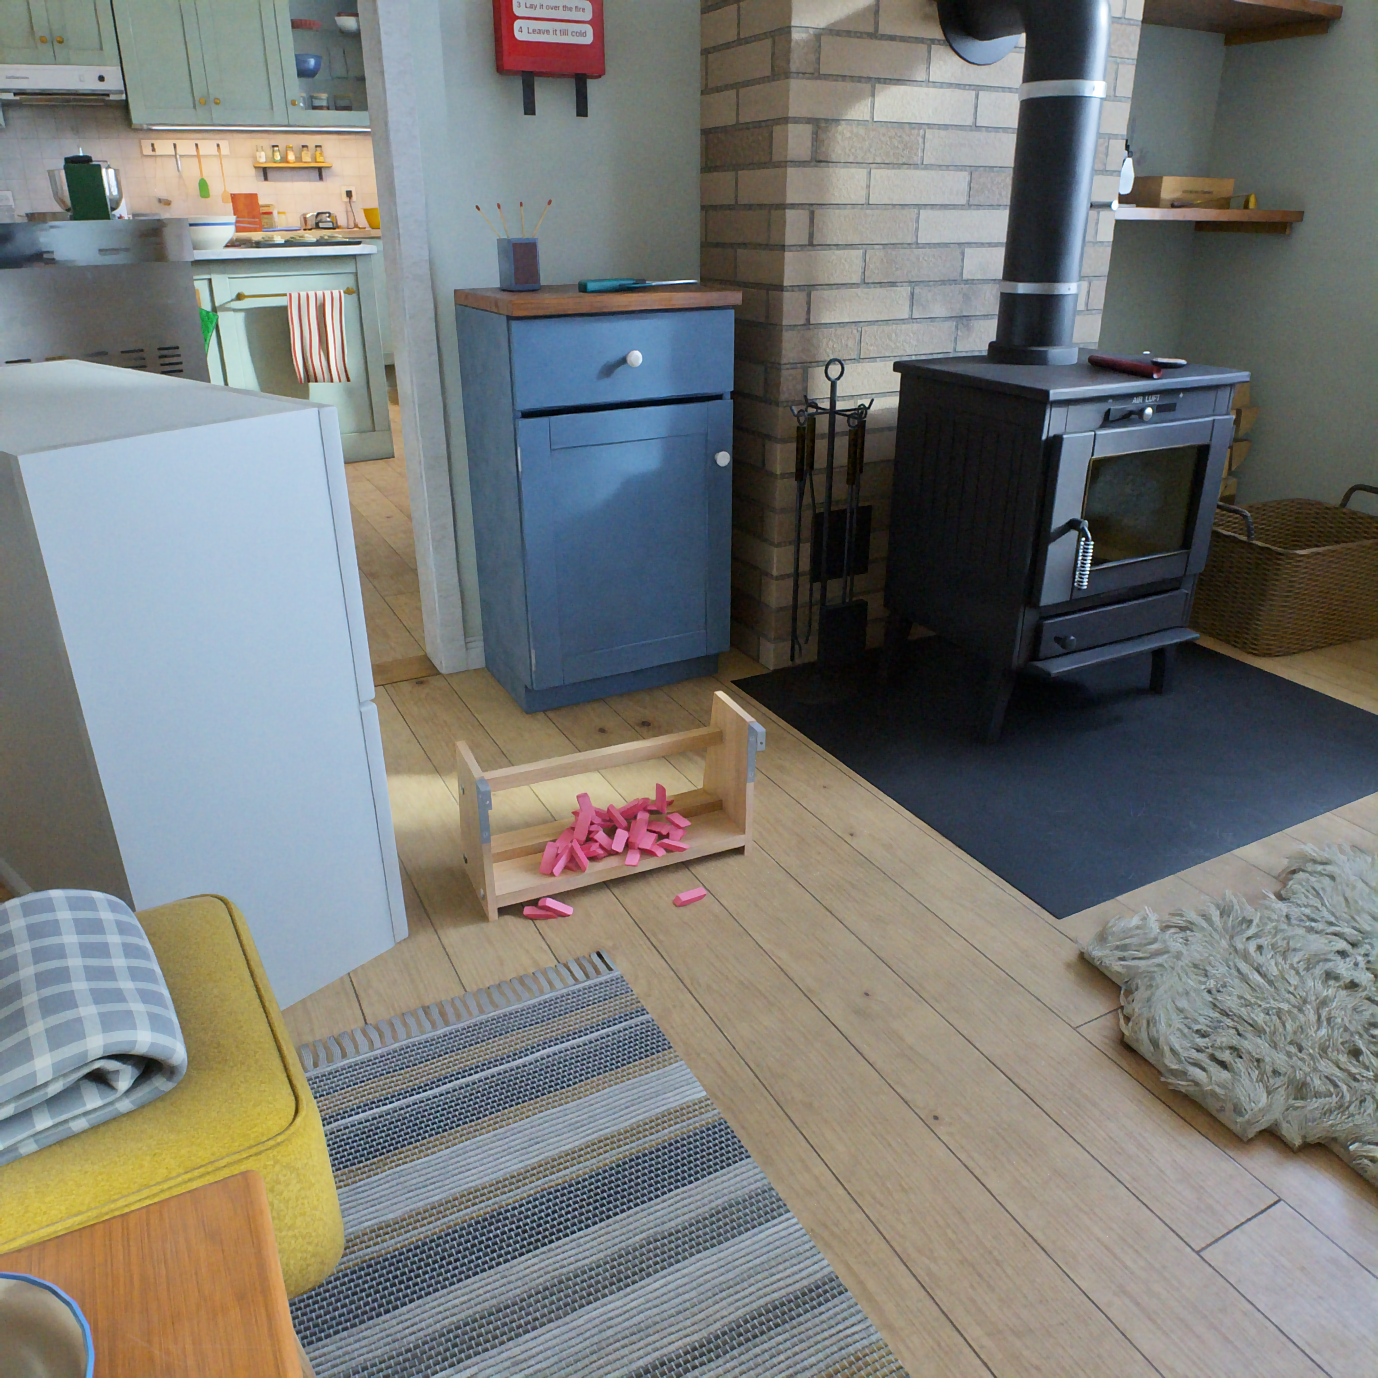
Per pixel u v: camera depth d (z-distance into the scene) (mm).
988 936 1529
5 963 822
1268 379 2890
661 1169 1151
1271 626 2436
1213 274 2973
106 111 5609
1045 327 2026
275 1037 864
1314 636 2492
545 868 1608
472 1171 1149
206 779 1220
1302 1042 1259
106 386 1384
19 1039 747
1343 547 2374
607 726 2163
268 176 6083
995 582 1988
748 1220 1091
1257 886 1634
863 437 2119
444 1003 1397
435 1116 1220
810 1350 962
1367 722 2152
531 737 2119
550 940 1528
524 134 2070
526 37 1966
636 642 2212
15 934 853
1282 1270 1032
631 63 2113
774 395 2174
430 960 1488
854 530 2203
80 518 1038
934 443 2054
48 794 1355
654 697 2290
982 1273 1038
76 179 3723
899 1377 937
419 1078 1275
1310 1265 1036
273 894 1333
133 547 1085
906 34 1990
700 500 2158
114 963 850
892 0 1952
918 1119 1220
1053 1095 1250
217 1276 555
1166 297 3032
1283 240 2771
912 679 2365
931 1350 966
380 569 3124
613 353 1952
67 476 1018
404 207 2008
